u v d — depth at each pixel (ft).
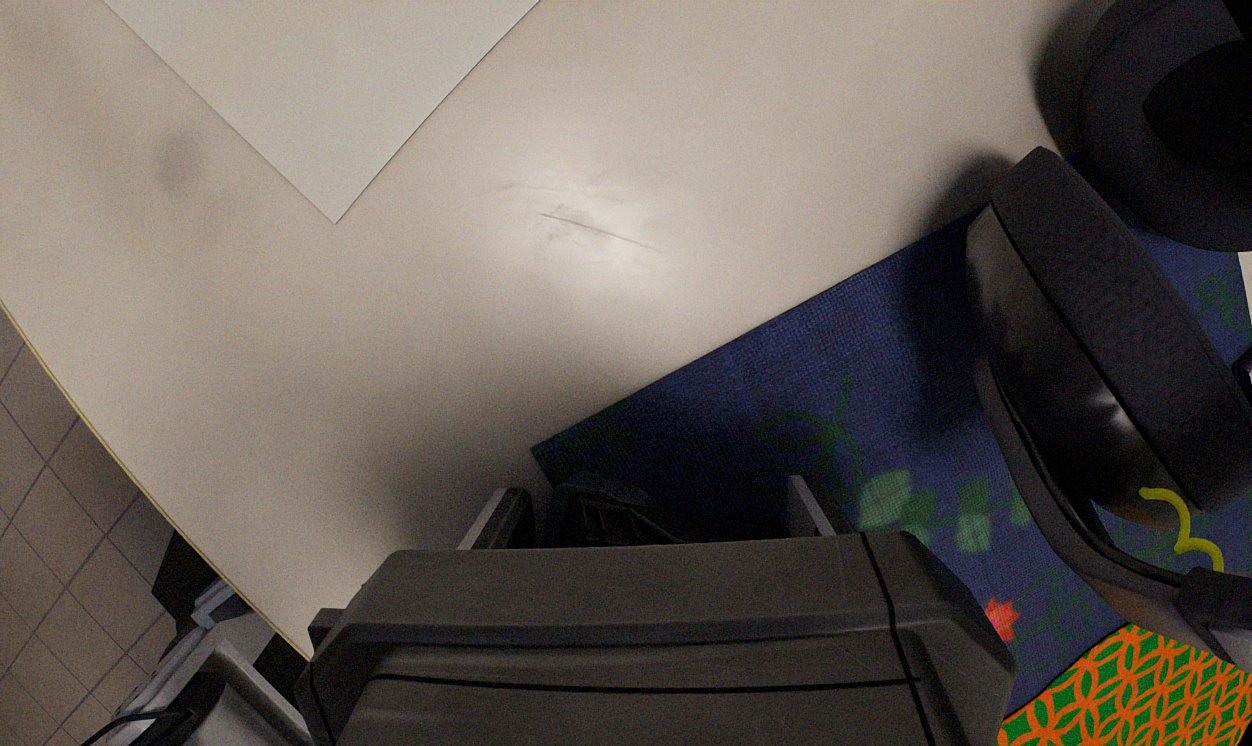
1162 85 0.462
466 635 0.321
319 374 0.591
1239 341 0.615
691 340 0.598
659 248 0.579
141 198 0.547
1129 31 0.402
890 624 0.305
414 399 0.600
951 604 0.307
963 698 0.317
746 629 0.312
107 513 3.706
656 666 0.299
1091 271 0.344
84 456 3.616
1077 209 0.364
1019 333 0.388
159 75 0.522
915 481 0.630
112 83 0.519
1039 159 0.431
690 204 0.571
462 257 0.574
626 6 0.532
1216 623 0.235
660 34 0.538
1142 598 0.286
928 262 0.583
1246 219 0.445
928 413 0.615
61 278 0.558
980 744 0.327
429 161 0.555
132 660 3.960
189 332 0.577
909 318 0.593
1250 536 0.680
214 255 0.563
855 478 0.626
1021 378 0.396
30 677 3.995
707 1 0.533
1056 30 0.541
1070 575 0.667
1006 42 0.544
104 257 0.556
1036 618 0.677
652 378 0.604
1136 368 0.323
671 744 0.253
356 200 0.559
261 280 0.570
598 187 0.566
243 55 0.522
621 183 0.565
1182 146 0.494
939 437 0.621
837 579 0.336
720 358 0.595
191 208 0.552
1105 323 0.334
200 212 0.553
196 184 0.547
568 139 0.556
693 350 0.600
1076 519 0.353
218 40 0.517
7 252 0.547
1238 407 0.299
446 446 0.611
